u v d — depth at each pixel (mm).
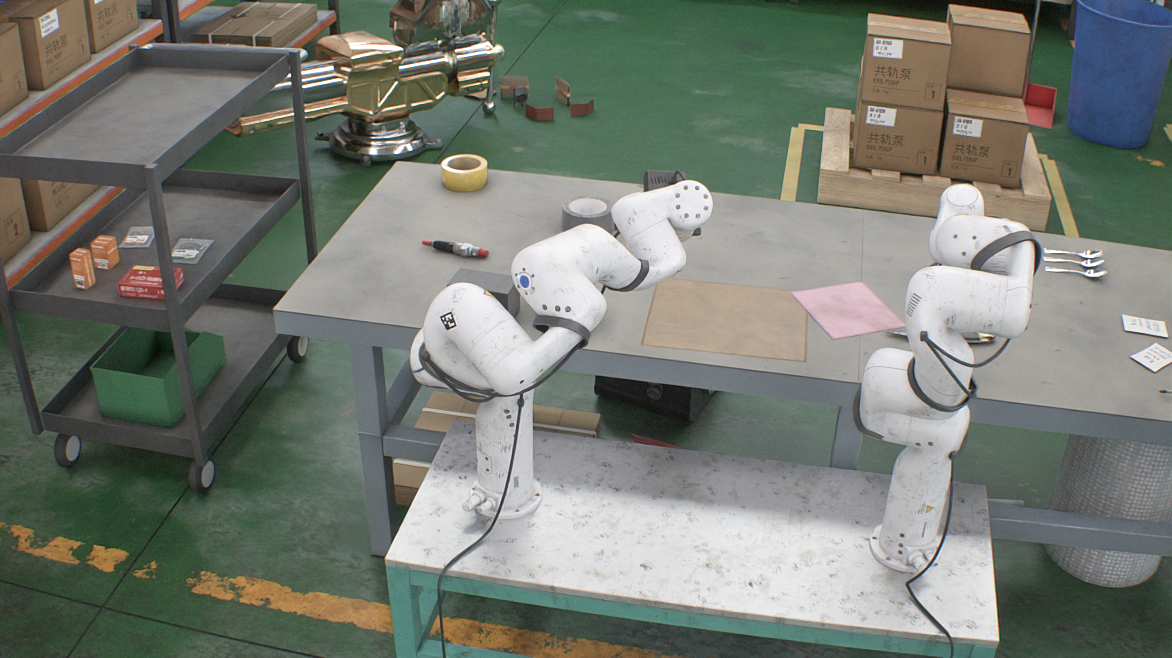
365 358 2346
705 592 1941
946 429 1842
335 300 2359
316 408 3085
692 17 5970
